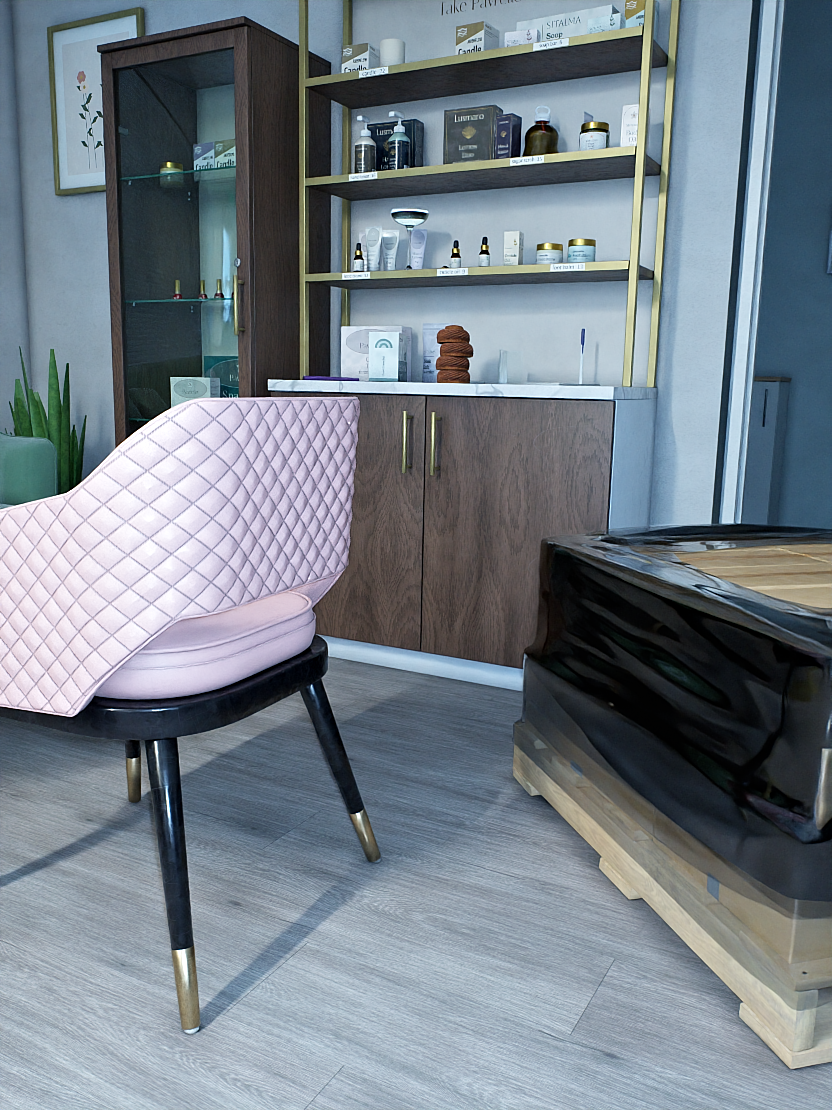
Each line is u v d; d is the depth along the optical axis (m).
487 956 1.360
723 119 2.385
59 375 3.628
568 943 1.396
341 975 1.310
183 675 1.225
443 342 2.520
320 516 1.364
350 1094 1.092
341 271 2.973
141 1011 1.227
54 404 3.202
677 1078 1.128
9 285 3.574
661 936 1.419
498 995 1.274
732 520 2.521
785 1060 1.152
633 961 1.356
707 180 2.424
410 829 1.741
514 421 2.364
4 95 3.473
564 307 2.645
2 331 3.568
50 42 3.369
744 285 2.420
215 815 1.781
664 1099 1.095
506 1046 1.176
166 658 1.217
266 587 1.269
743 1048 1.182
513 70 2.477
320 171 2.887
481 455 2.421
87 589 1.136
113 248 2.876
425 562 2.546
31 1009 1.227
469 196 2.729
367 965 1.333
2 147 3.488
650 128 2.466
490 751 2.119
